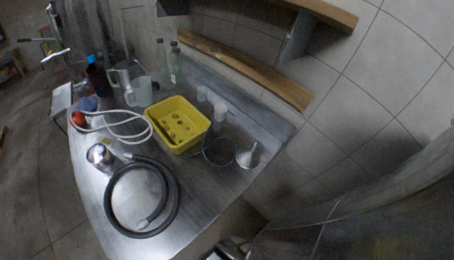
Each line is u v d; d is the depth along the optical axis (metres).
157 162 0.396
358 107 0.300
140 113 0.528
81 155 0.359
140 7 0.854
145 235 0.263
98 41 0.596
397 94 0.203
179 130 0.504
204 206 0.356
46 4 1.322
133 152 0.417
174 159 0.432
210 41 0.554
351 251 0.101
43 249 0.424
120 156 0.397
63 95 0.645
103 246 0.222
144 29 0.983
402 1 0.098
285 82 0.424
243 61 0.497
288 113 0.492
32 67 1.924
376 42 0.194
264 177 0.798
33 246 0.379
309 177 0.550
